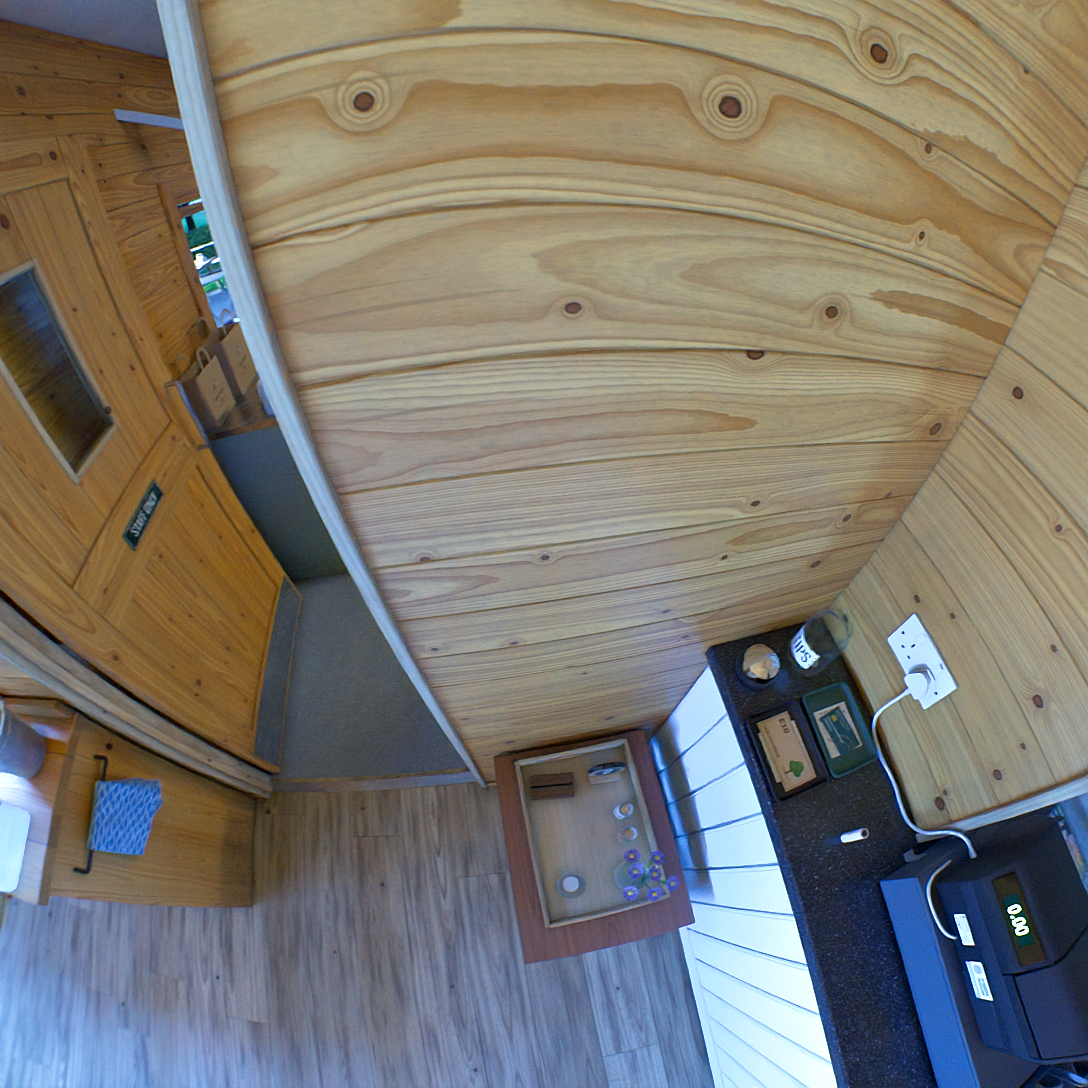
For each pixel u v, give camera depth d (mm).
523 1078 726
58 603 577
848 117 176
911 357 344
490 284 263
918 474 502
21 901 741
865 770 591
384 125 174
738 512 491
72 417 745
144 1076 489
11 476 474
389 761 1456
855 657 709
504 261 252
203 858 913
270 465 1495
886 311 303
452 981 951
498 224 233
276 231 204
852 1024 310
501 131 189
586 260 259
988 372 366
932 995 275
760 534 534
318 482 344
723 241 255
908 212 227
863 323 312
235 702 1229
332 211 205
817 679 720
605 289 277
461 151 195
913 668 553
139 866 660
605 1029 838
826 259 266
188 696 979
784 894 546
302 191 191
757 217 241
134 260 906
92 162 601
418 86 160
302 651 1747
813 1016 390
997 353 343
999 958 217
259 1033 724
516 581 516
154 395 956
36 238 436
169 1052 580
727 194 228
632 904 777
